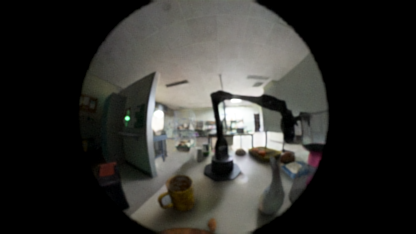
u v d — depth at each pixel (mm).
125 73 1544
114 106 1005
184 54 1529
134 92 1287
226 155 365
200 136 6810
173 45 1207
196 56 1633
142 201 377
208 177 290
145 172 953
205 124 6900
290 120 164
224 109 2251
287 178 128
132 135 900
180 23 716
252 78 2519
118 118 1114
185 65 1946
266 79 2404
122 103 1226
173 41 1100
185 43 1209
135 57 1170
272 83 2315
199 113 7144
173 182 172
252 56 1454
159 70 1959
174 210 104
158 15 445
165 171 1217
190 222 71
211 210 112
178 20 647
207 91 3852
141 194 476
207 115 6990
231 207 113
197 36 1053
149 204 99
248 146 2683
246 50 1308
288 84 465
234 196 154
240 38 1014
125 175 689
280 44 761
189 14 561
